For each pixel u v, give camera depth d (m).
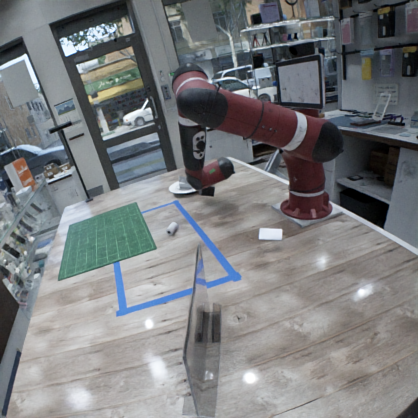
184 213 1.211
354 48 1.290
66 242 1.376
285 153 0.751
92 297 0.912
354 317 0.492
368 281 0.546
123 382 0.592
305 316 0.553
